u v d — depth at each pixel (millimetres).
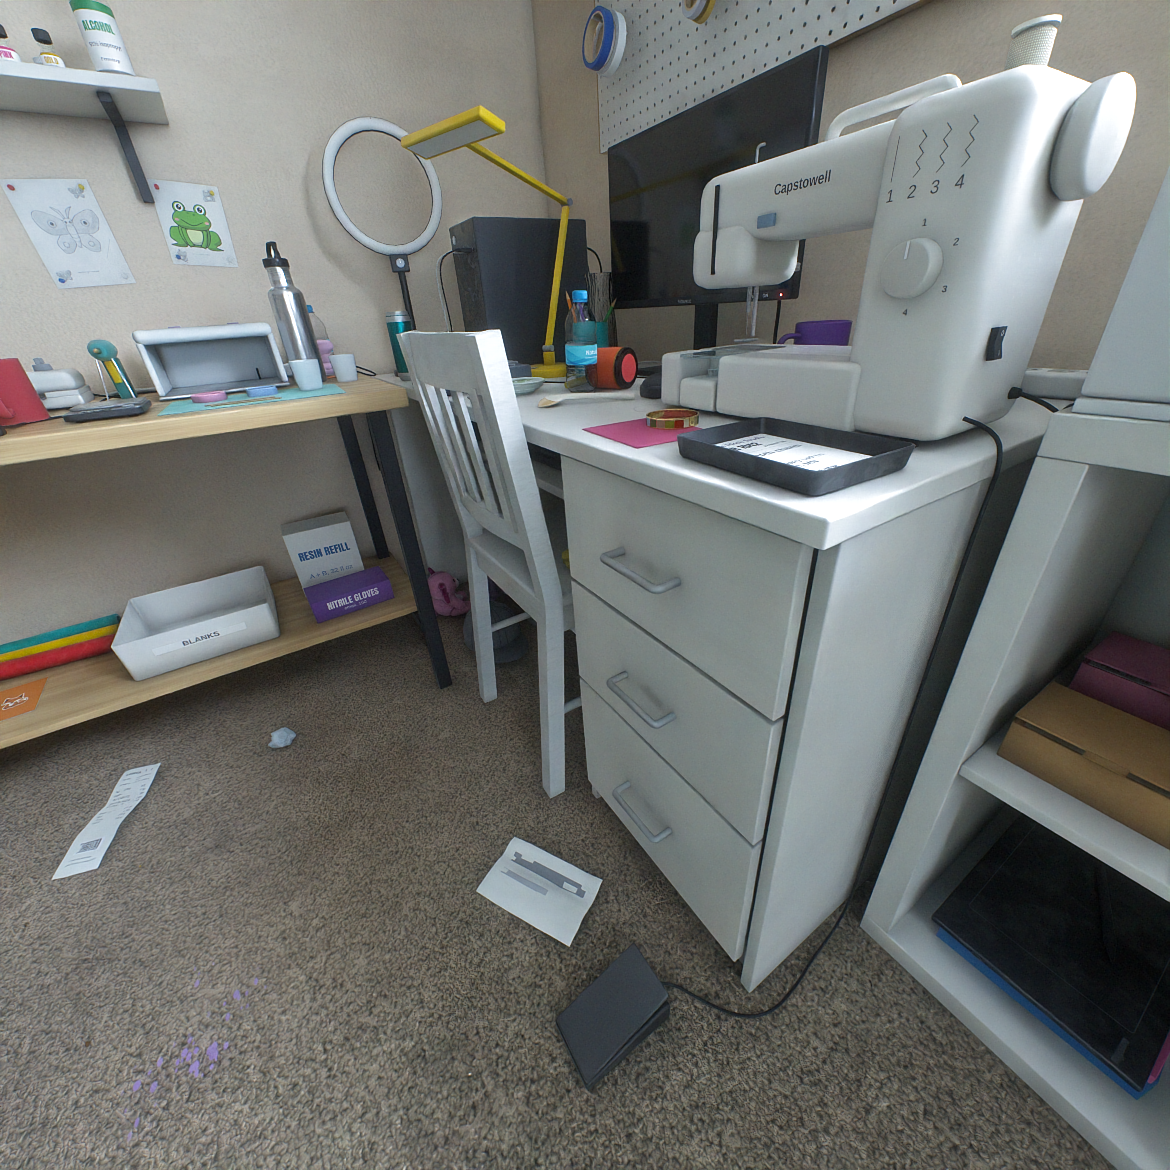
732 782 559
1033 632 515
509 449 685
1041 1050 621
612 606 682
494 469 757
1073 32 597
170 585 1409
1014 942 661
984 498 456
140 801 1078
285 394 993
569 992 732
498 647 1455
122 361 1190
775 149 755
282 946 809
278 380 1172
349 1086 656
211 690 1399
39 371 996
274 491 1460
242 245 1226
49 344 1117
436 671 1314
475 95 1363
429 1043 690
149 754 1198
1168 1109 571
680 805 680
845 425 514
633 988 688
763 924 630
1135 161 588
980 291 401
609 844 929
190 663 1166
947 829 681
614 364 894
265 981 767
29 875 943
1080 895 706
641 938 789
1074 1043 617
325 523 1405
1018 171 365
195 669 1152
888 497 378
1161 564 657
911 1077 632
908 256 412
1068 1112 585
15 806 1086
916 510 422
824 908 765
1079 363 678
